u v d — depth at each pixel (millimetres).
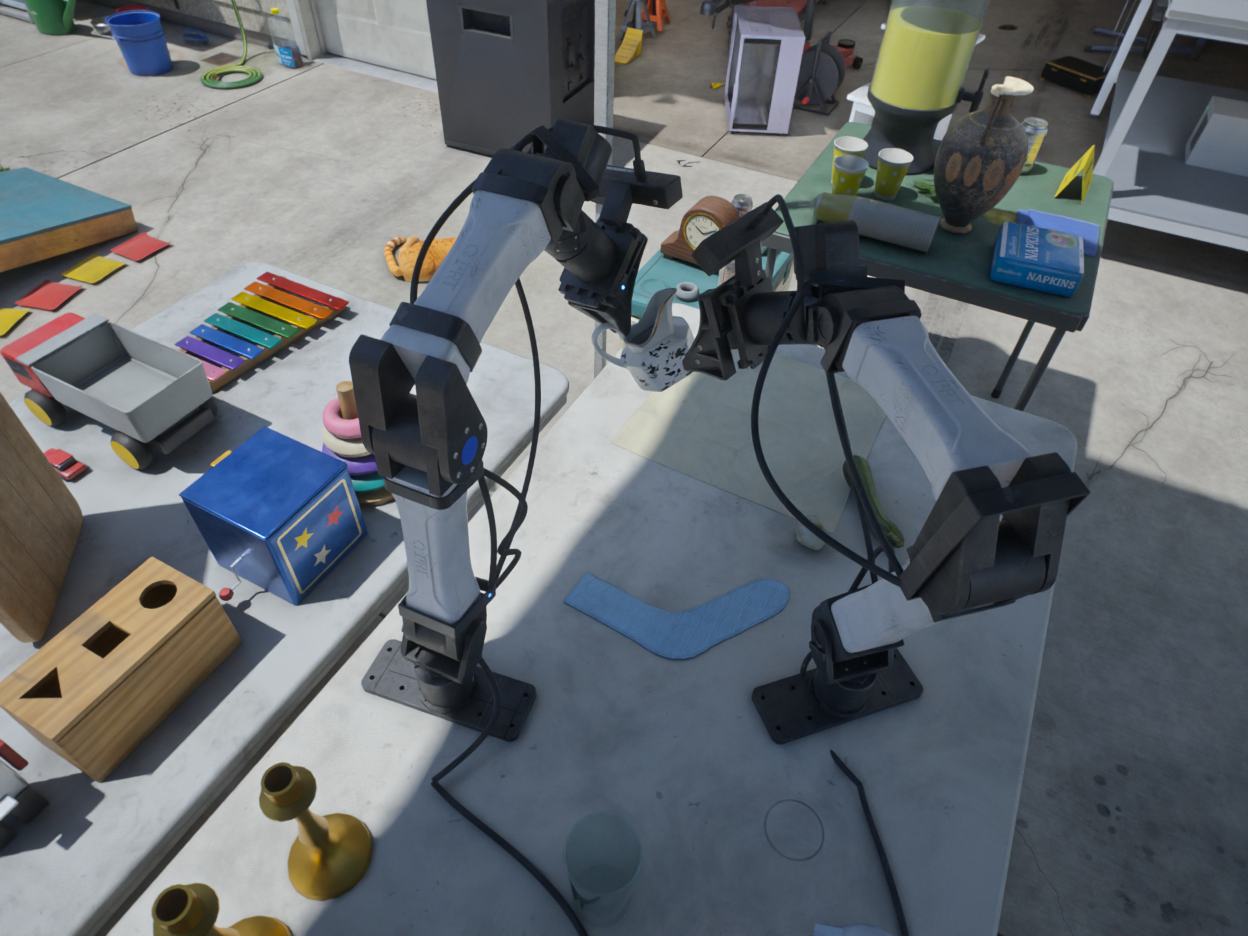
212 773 859
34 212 2840
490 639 984
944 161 1665
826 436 1260
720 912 777
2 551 907
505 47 3194
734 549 1095
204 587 897
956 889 798
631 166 3558
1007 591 611
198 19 4578
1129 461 2309
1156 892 1492
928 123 1898
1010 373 2583
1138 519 2151
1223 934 1446
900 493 1179
